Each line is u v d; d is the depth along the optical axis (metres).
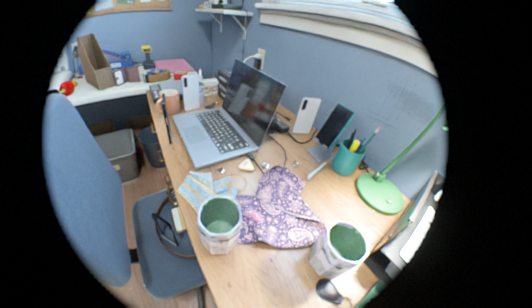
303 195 0.496
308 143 0.701
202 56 1.679
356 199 0.498
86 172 0.376
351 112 0.534
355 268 0.343
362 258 0.271
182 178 0.502
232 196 0.454
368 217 0.450
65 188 0.269
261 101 0.600
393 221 0.441
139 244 0.597
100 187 0.425
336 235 0.356
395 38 0.455
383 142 0.585
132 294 0.761
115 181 0.551
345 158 0.535
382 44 0.496
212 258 0.345
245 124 0.678
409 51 0.432
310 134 0.756
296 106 0.918
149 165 1.500
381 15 0.507
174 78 1.132
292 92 0.918
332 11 0.577
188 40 1.531
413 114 0.480
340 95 0.691
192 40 1.548
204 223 0.371
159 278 0.516
